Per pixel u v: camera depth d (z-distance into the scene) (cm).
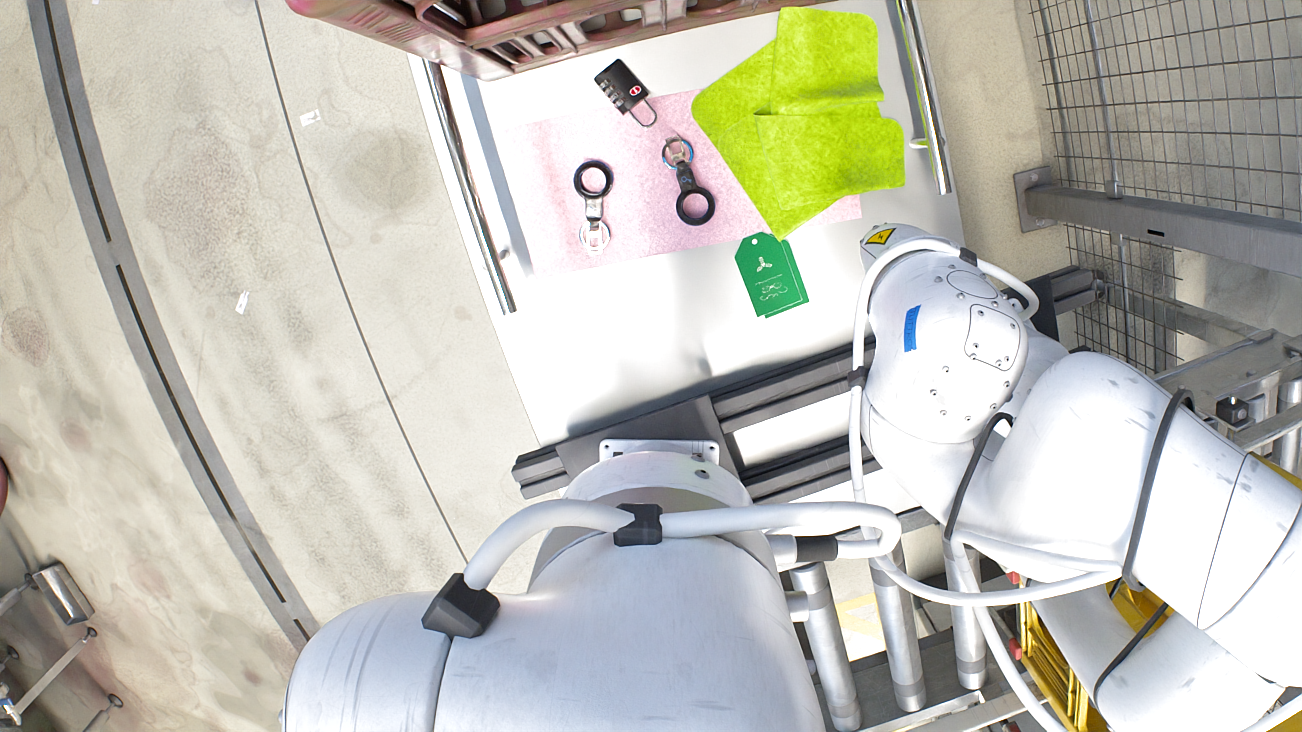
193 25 102.0
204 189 112.6
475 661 10.9
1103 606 39.9
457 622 11.3
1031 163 134.7
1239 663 25.9
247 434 129.6
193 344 121.7
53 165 103.4
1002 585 151.6
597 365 69.8
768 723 10.6
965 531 31.1
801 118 63.4
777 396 69.9
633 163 63.9
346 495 137.3
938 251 36.3
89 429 122.7
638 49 60.8
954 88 127.9
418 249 123.8
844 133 64.9
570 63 60.3
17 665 139.7
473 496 141.3
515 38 47.5
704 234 67.0
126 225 111.2
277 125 111.8
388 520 140.5
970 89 128.3
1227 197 143.5
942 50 125.2
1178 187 140.9
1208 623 22.5
